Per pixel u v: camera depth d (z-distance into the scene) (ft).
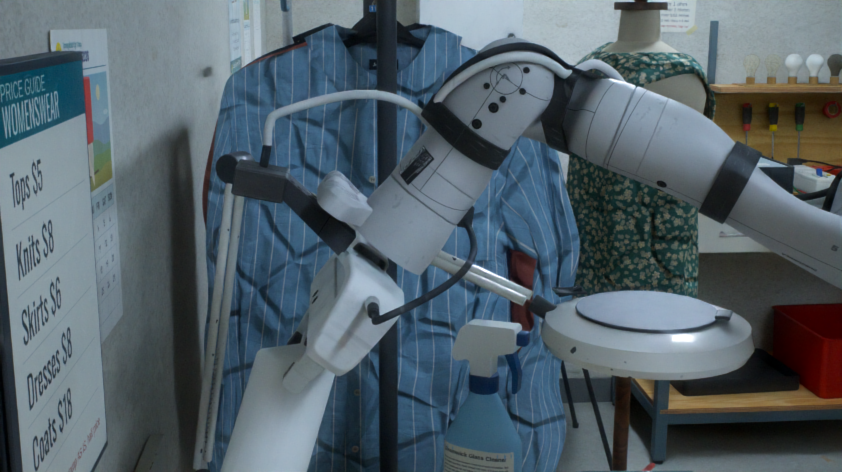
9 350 1.913
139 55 4.126
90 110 2.579
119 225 3.694
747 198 2.572
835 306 12.812
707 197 2.619
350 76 4.439
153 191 4.396
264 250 4.582
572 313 3.167
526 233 4.651
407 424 4.811
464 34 11.726
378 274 2.741
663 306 3.202
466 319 4.723
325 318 2.587
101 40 3.407
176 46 5.106
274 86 4.428
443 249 4.635
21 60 2.025
